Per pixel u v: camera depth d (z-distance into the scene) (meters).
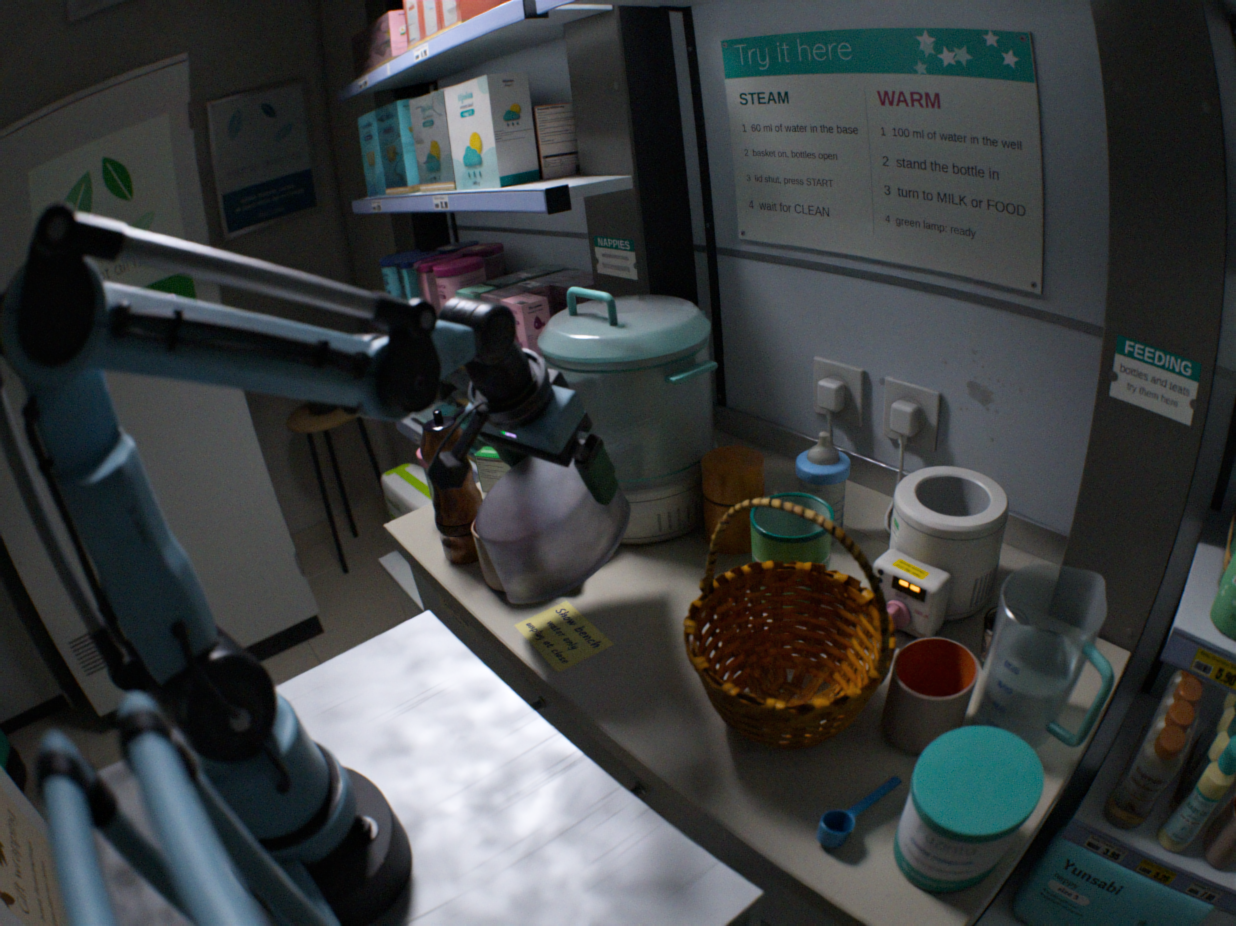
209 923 0.097
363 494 2.822
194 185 1.499
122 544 0.296
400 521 1.028
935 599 0.649
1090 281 0.610
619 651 0.740
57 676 1.733
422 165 1.212
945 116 0.664
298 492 2.626
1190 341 0.456
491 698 0.646
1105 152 0.530
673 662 0.716
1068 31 0.492
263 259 2.262
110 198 1.340
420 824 0.510
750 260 1.004
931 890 0.422
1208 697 0.585
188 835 0.123
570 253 1.345
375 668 0.692
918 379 0.852
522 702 0.639
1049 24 0.506
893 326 0.854
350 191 2.267
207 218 2.064
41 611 1.455
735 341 1.093
